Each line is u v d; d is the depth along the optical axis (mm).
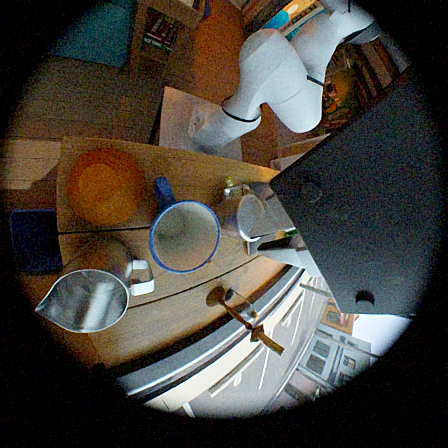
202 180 263
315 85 188
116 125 798
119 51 533
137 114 901
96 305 91
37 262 254
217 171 288
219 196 288
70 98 544
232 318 261
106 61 565
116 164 132
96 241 124
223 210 222
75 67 517
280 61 148
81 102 604
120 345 120
